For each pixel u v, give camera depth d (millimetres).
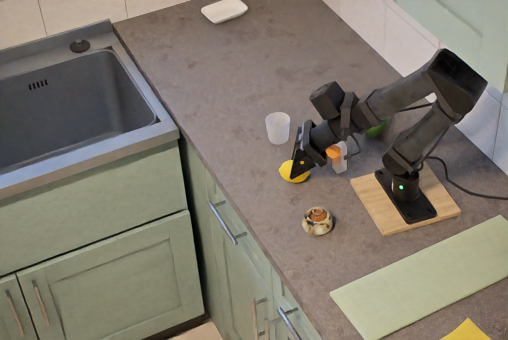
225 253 2542
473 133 2242
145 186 2486
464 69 1851
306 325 2061
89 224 2477
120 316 2741
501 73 1478
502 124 2112
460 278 1912
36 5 2593
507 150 2129
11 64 2633
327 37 2625
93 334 2735
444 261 1950
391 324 1832
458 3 1539
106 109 2793
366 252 1993
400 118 2334
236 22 2706
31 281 2479
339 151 2109
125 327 2782
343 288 1905
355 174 2183
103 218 2487
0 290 2447
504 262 1940
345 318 1860
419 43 2336
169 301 2802
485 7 1471
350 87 2442
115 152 2330
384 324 1832
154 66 2557
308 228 2028
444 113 1853
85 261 2526
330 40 2613
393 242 2012
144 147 2364
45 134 2745
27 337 2602
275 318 2259
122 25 2723
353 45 2589
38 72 2619
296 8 2749
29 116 2686
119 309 2720
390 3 2404
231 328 2774
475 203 2091
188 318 2881
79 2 2649
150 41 2652
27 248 2428
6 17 2573
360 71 2494
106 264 2581
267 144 2282
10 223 2350
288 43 2611
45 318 2526
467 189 2127
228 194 2155
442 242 1990
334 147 2108
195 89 2468
